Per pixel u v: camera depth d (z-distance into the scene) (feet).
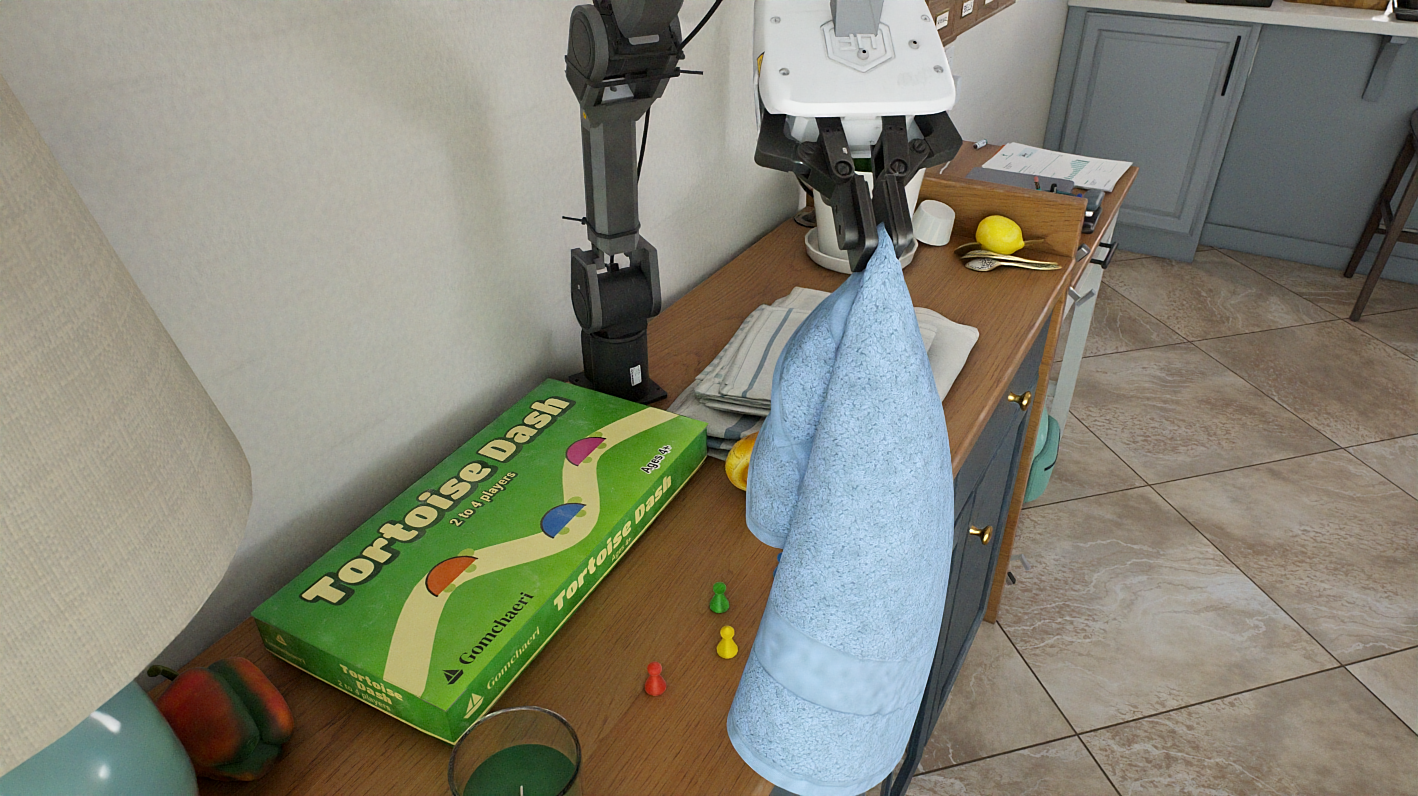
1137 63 10.260
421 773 2.110
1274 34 10.324
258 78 2.196
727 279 4.348
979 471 3.925
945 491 1.735
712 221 4.392
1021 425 4.880
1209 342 9.573
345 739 2.189
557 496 2.715
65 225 1.061
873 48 1.565
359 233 2.589
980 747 5.434
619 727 2.216
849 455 1.590
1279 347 9.475
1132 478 7.622
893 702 1.812
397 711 2.184
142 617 1.076
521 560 2.481
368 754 2.154
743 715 1.784
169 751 1.544
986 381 3.553
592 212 3.032
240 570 2.545
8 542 0.937
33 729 0.971
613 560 2.646
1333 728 5.507
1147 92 10.347
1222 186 11.340
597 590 2.610
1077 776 5.259
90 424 1.029
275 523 2.608
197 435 1.232
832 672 1.681
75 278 1.047
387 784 2.086
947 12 5.249
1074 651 6.051
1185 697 5.722
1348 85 10.192
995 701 5.716
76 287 1.045
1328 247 11.021
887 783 4.228
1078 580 6.613
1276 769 5.275
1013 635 6.176
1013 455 4.988
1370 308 10.215
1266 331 9.770
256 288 2.350
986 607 5.747
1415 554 6.801
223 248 2.239
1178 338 9.650
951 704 5.701
